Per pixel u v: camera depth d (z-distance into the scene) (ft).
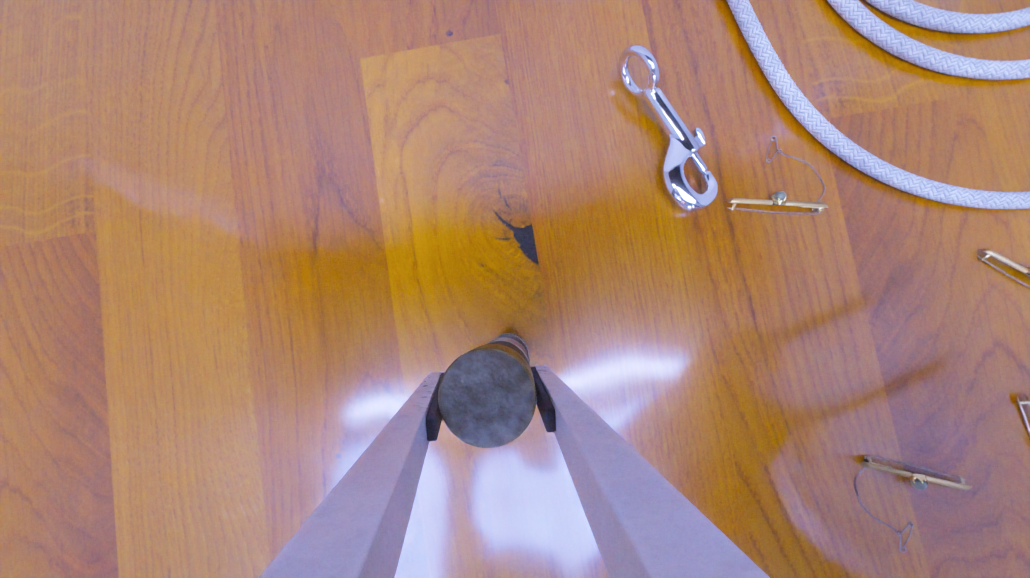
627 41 0.727
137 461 0.697
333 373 0.697
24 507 0.698
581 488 0.202
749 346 0.673
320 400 0.693
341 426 0.688
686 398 0.670
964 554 0.634
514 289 0.697
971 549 0.634
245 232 0.724
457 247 0.707
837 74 0.707
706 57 0.718
